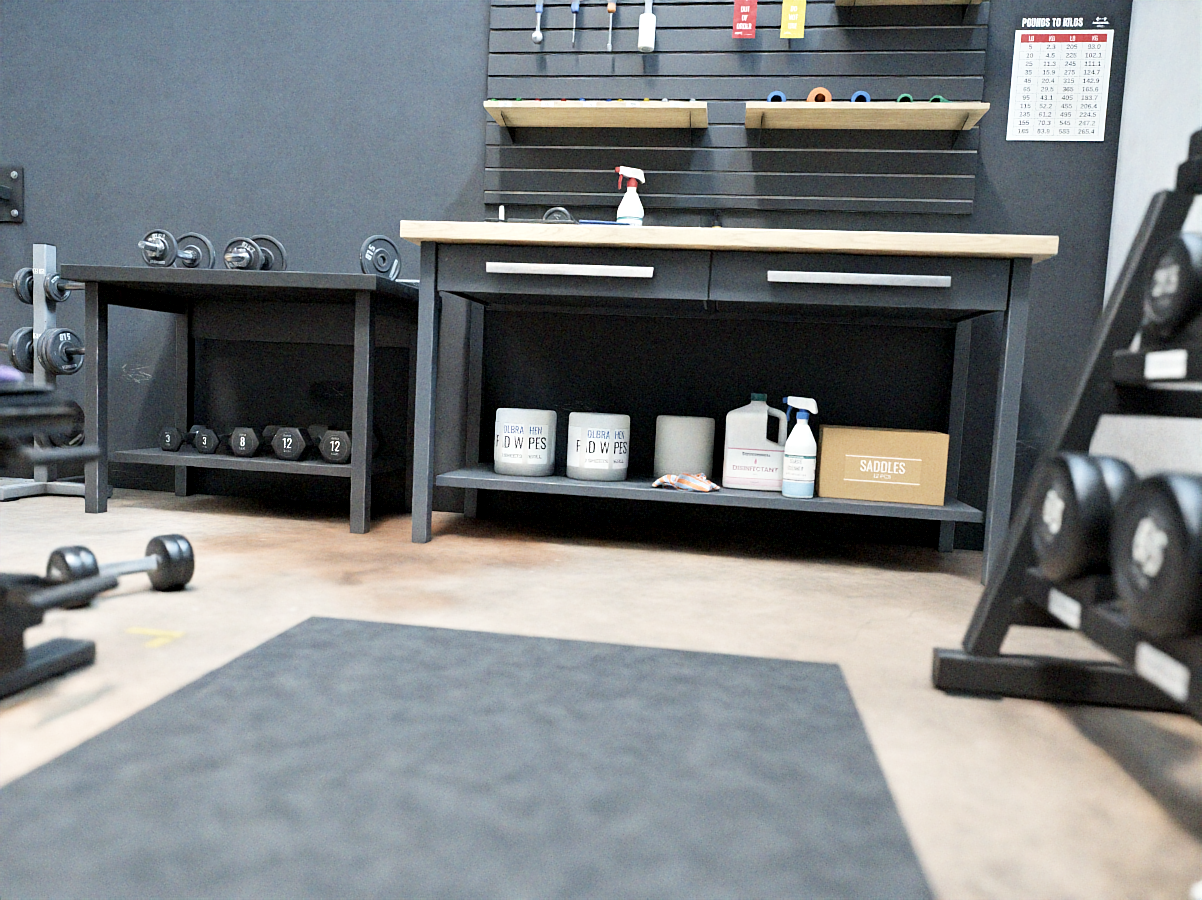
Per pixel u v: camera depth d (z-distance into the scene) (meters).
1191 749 1.201
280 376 3.040
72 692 1.204
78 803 0.893
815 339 2.766
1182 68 2.245
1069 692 1.351
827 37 2.673
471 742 1.091
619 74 2.773
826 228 2.735
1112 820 0.981
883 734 1.199
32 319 3.163
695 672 1.405
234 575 1.927
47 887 0.749
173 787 0.937
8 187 3.123
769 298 2.224
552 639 1.546
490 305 2.846
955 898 0.811
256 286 2.444
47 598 1.079
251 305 2.967
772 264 2.216
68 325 3.144
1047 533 1.198
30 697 1.179
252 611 1.649
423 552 2.281
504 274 2.319
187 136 3.022
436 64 2.876
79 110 3.074
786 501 2.321
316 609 1.685
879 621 1.807
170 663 1.341
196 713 1.139
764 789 1.002
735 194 2.749
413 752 1.054
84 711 1.141
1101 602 1.104
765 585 2.093
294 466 2.582
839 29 2.666
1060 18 2.590
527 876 0.802
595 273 2.254
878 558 2.521
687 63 2.740
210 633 1.501
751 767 1.059
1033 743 1.194
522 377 2.914
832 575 2.249
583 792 0.972
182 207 3.045
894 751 1.143
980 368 2.700
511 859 0.829
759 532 2.834
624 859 0.839
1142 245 1.291
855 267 2.187
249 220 3.013
